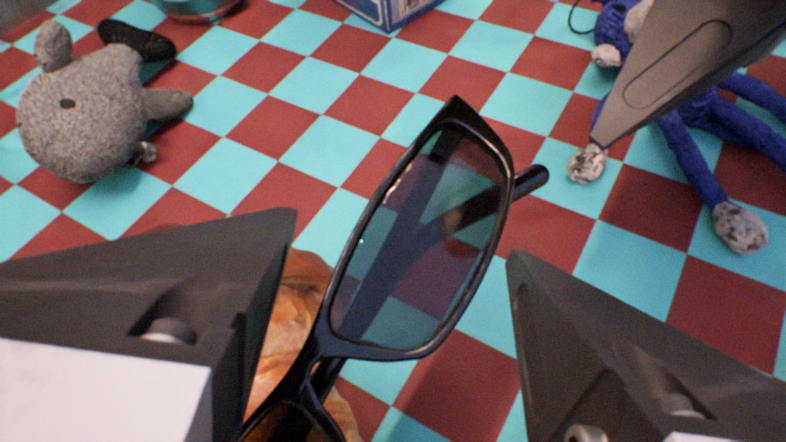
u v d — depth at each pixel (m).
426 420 0.175
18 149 0.268
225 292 0.069
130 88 0.249
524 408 0.096
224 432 0.066
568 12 0.305
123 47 0.272
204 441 0.054
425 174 0.113
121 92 0.241
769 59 0.269
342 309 0.102
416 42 0.298
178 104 0.267
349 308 0.102
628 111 0.129
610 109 0.130
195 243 0.082
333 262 0.214
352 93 0.276
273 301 0.098
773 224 0.211
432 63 0.286
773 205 0.216
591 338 0.079
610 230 0.214
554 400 0.085
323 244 0.220
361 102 0.271
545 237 0.214
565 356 0.084
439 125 0.117
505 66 0.280
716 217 0.205
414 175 0.113
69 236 0.232
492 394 0.178
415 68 0.285
